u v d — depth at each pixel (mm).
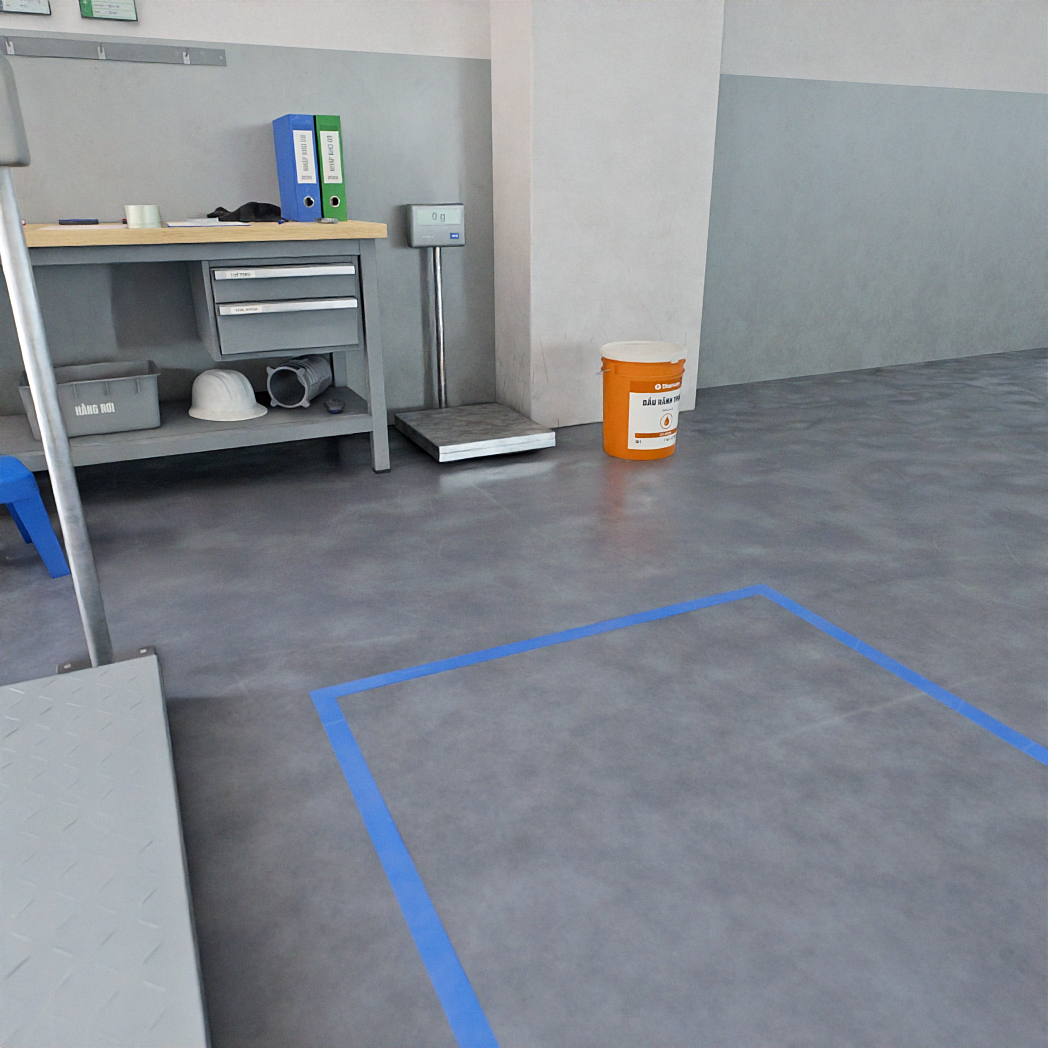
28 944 951
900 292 4398
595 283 3235
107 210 2772
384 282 3237
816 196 3965
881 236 4216
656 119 3115
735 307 3981
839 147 3927
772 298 4056
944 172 4251
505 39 2993
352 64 2936
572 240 3134
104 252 2283
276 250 2467
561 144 2993
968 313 4668
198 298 2682
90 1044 839
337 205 2756
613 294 3284
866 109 3920
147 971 917
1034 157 4482
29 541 2288
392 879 1161
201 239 2345
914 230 4296
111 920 981
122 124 2710
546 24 2831
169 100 2743
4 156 1209
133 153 2749
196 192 2864
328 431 2716
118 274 2847
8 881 1038
